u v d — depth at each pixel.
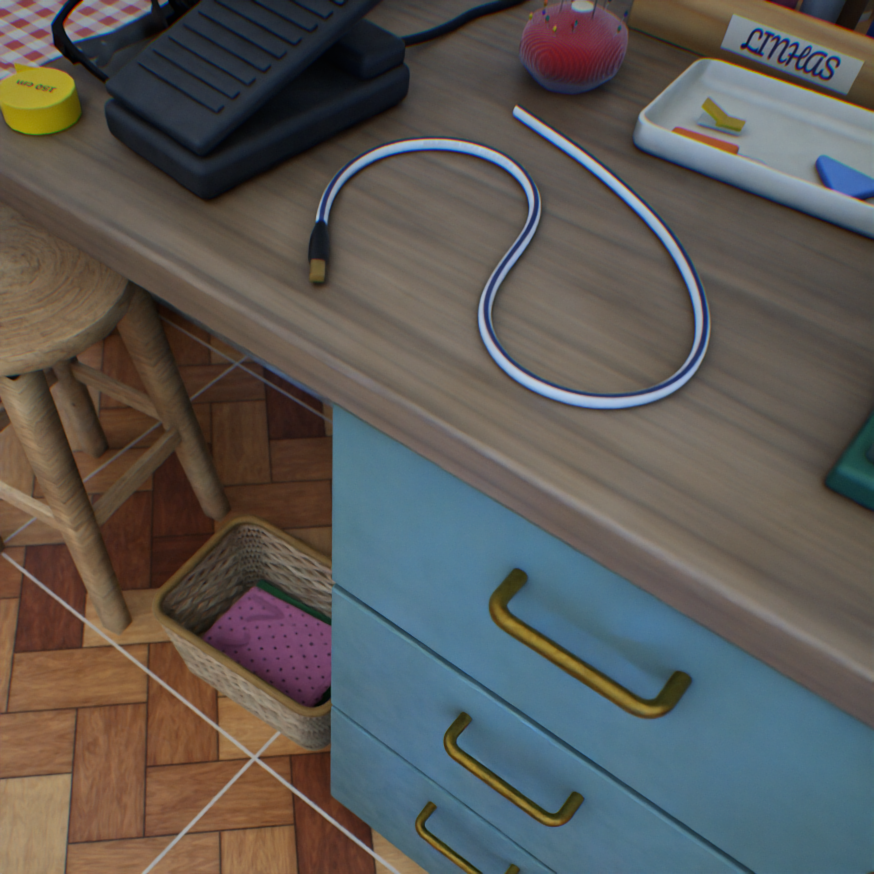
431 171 0.452
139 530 1.270
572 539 0.352
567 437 0.354
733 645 0.349
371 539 0.489
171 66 0.430
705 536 0.328
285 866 1.013
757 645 0.324
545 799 0.587
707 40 0.510
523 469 0.345
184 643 1.035
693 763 0.431
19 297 0.838
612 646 0.406
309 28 0.418
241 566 1.157
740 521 0.332
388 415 0.376
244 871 1.009
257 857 1.018
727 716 0.385
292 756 1.086
